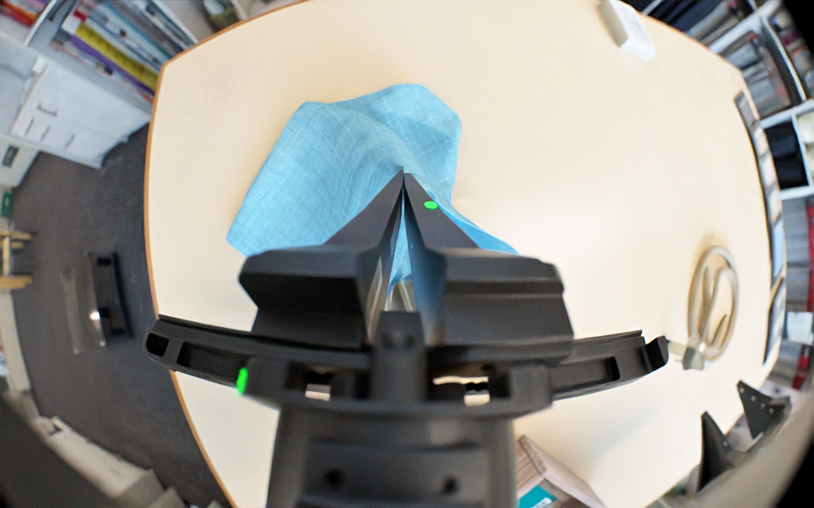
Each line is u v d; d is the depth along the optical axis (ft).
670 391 0.669
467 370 0.171
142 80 2.819
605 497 0.661
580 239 0.716
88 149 3.331
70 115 2.196
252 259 0.177
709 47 1.697
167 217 0.775
